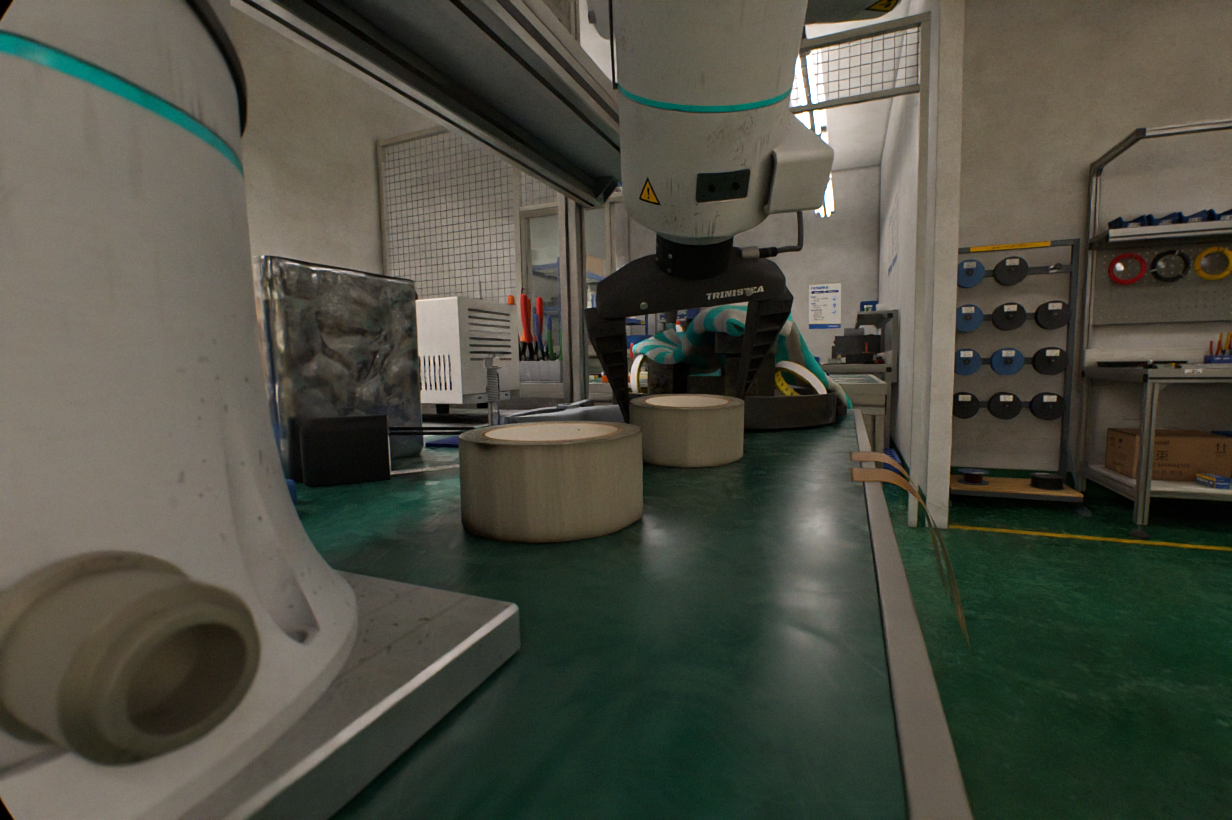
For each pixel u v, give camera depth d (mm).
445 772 110
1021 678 1342
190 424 99
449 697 127
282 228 3034
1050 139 2948
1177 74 2712
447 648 130
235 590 102
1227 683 1286
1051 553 2191
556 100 610
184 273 99
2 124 73
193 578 95
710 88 249
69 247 81
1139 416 2916
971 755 1085
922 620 1659
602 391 1201
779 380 752
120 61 88
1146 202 2816
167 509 93
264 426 126
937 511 2551
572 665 149
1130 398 2924
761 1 226
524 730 123
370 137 3583
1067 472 3066
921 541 2379
